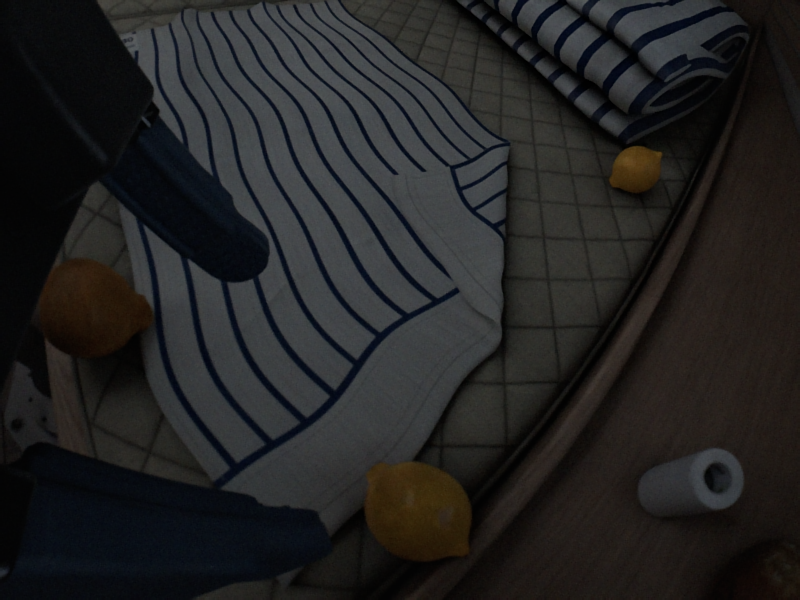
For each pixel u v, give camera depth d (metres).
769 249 0.420
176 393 0.118
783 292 0.353
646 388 0.238
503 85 0.617
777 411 0.212
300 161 0.350
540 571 0.093
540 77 0.669
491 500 0.134
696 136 0.630
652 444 0.189
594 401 0.202
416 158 0.413
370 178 0.365
